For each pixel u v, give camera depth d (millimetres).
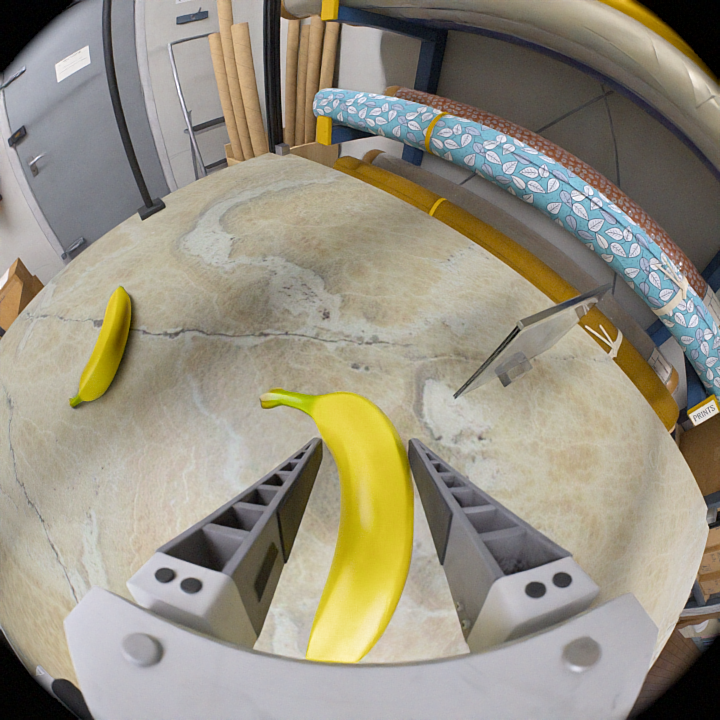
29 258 729
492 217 579
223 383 257
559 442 247
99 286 315
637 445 243
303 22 529
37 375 225
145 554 160
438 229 416
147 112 824
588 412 267
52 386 223
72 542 137
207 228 386
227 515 63
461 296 340
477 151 346
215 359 269
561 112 377
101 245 373
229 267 339
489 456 238
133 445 212
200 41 630
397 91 522
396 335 300
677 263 280
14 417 182
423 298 331
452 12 196
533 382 283
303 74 736
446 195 625
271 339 286
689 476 206
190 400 244
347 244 374
